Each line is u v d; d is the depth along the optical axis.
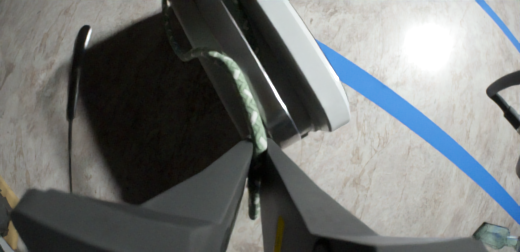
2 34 0.226
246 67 0.109
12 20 0.228
